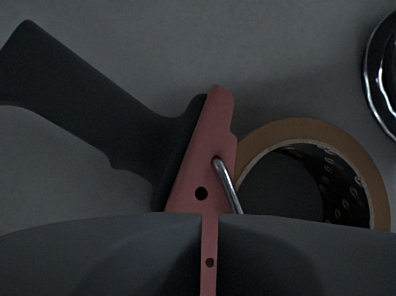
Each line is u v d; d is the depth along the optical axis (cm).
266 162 23.1
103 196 21.5
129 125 17.6
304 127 17.7
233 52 23.4
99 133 17.4
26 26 17.2
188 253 6.3
